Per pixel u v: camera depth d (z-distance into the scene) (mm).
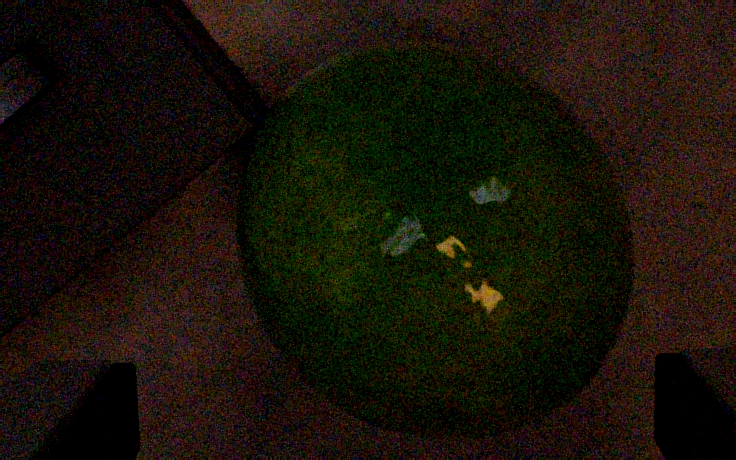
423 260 168
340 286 172
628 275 181
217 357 229
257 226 183
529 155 172
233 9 215
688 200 226
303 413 232
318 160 175
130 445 103
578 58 219
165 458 233
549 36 218
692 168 225
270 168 182
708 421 89
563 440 236
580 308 173
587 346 175
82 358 227
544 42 219
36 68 196
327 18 216
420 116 173
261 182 183
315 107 181
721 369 99
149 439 232
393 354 172
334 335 175
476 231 168
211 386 230
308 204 175
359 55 187
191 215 222
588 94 221
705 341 233
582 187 175
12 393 97
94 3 191
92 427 91
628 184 225
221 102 196
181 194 221
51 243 199
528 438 235
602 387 234
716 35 220
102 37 192
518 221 169
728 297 231
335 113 178
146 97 195
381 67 181
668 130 223
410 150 171
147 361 228
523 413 179
